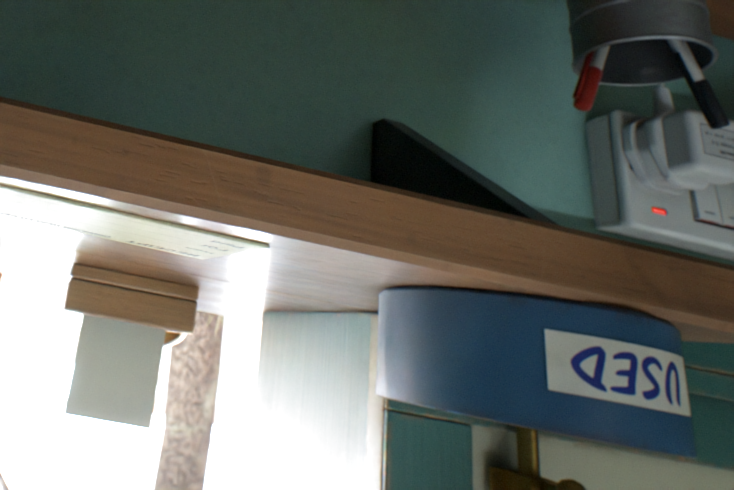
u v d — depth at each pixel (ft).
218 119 1.388
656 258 0.785
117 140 0.692
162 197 0.681
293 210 0.707
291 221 0.702
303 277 0.998
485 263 0.734
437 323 0.816
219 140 1.372
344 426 1.312
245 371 32.937
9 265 1.947
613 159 1.490
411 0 1.612
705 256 1.532
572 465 1.184
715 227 1.447
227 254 0.880
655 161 1.402
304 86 1.461
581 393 0.712
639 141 1.443
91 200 0.701
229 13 1.486
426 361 0.812
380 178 1.370
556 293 0.749
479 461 1.151
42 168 0.665
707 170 1.314
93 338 1.484
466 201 1.084
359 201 0.728
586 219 1.498
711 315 0.774
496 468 1.135
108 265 1.381
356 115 1.464
